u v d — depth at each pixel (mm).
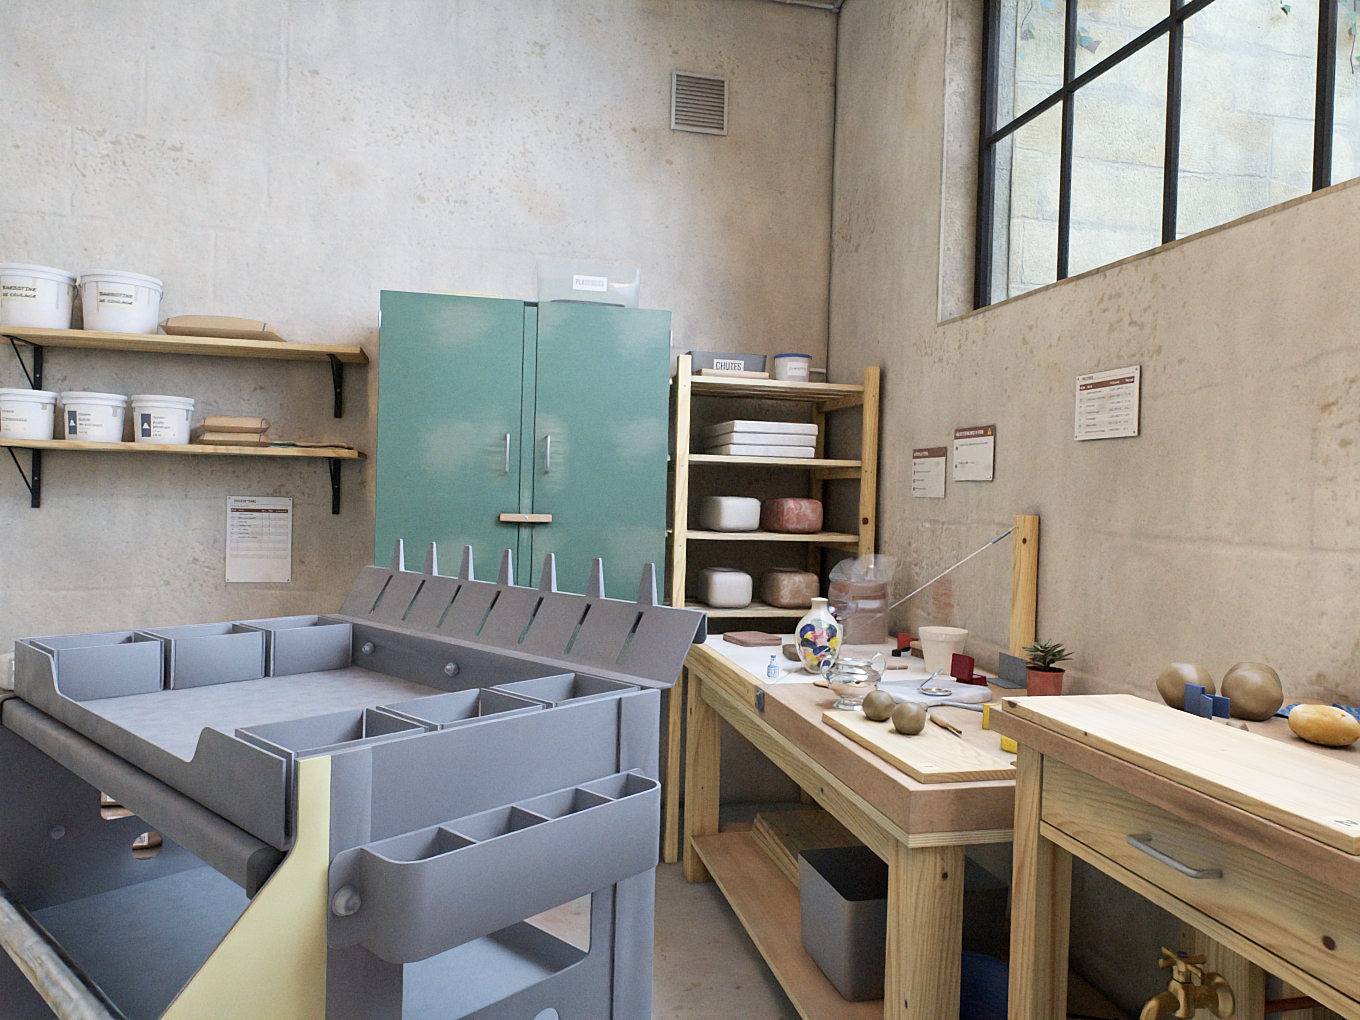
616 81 3544
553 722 781
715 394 3528
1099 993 2055
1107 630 2088
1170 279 1925
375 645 1210
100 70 3155
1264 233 1697
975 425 2649
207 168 3233
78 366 3158
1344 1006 891
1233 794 988
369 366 3366
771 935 2283
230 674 1117
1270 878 975
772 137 3685
